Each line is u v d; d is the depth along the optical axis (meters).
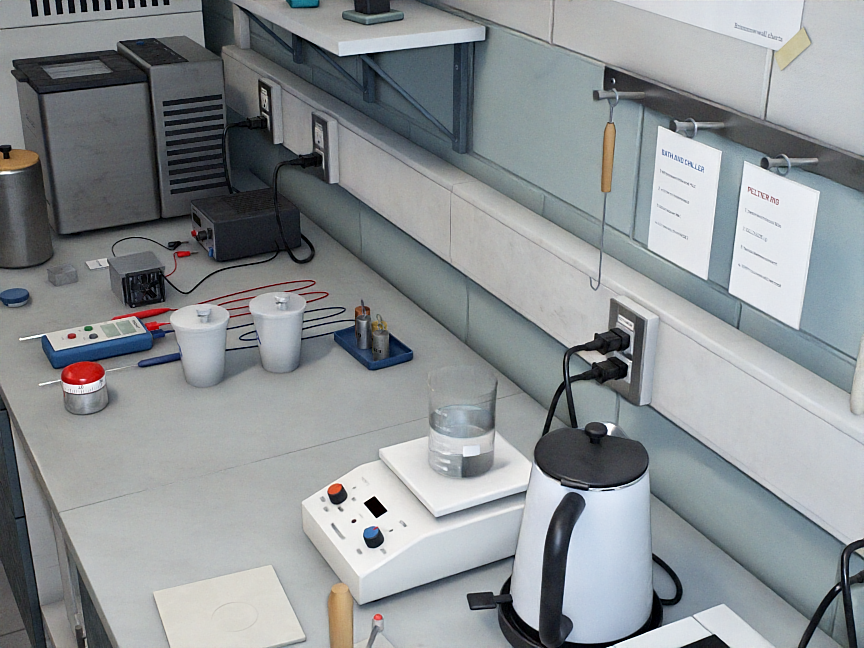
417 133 2.006
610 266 1.549
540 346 1.789
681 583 1.426
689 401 1.413
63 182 2.340
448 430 1.412
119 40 2.600
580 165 1.604
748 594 1.408
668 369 1.437
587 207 1.609
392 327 2.043
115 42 2.598
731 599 1.400
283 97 2.376
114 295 2.151
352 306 2.117
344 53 1.644
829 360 1.269
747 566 1.459
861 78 1.157
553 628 1.209
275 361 1.879
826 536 1.326
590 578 1.254
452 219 1.848
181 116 2.401
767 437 1.303
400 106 2.042
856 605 1.306
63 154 2.319
